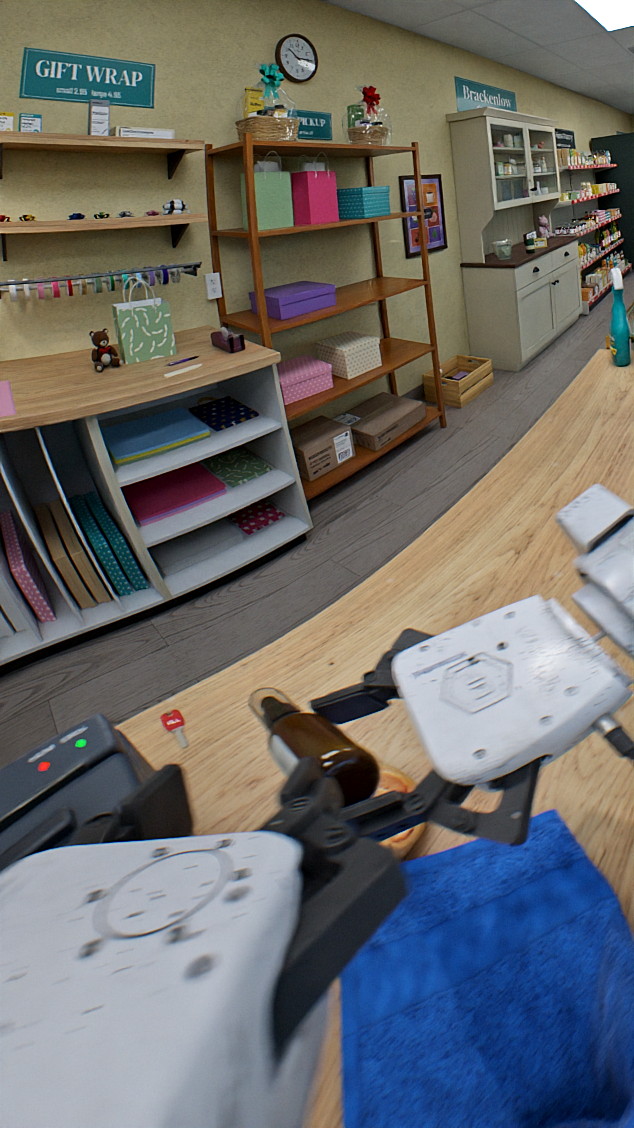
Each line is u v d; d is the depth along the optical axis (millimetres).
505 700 104
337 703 116
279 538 1258
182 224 1621
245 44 2143
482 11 3091
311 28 2535
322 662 271
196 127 1870
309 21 2526
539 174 4199
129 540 841
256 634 793
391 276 2826
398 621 356
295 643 296
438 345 3108
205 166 1881
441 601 396
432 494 1745
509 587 417
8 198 1122
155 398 1027
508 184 4275
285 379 1737
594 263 6050
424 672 130
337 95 2655
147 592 773
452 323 3286
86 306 1317
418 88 3338
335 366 2066
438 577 444
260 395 1494
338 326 2396
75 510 870
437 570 459
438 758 72
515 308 3219
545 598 388
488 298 3345
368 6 2804
